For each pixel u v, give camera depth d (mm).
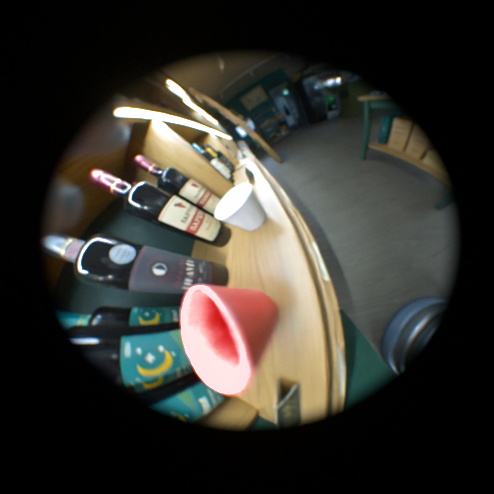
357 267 445
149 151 115
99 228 107
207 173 219
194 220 153
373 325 214
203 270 138
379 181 425
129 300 128
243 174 406
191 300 86
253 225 171
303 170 1130
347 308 377
